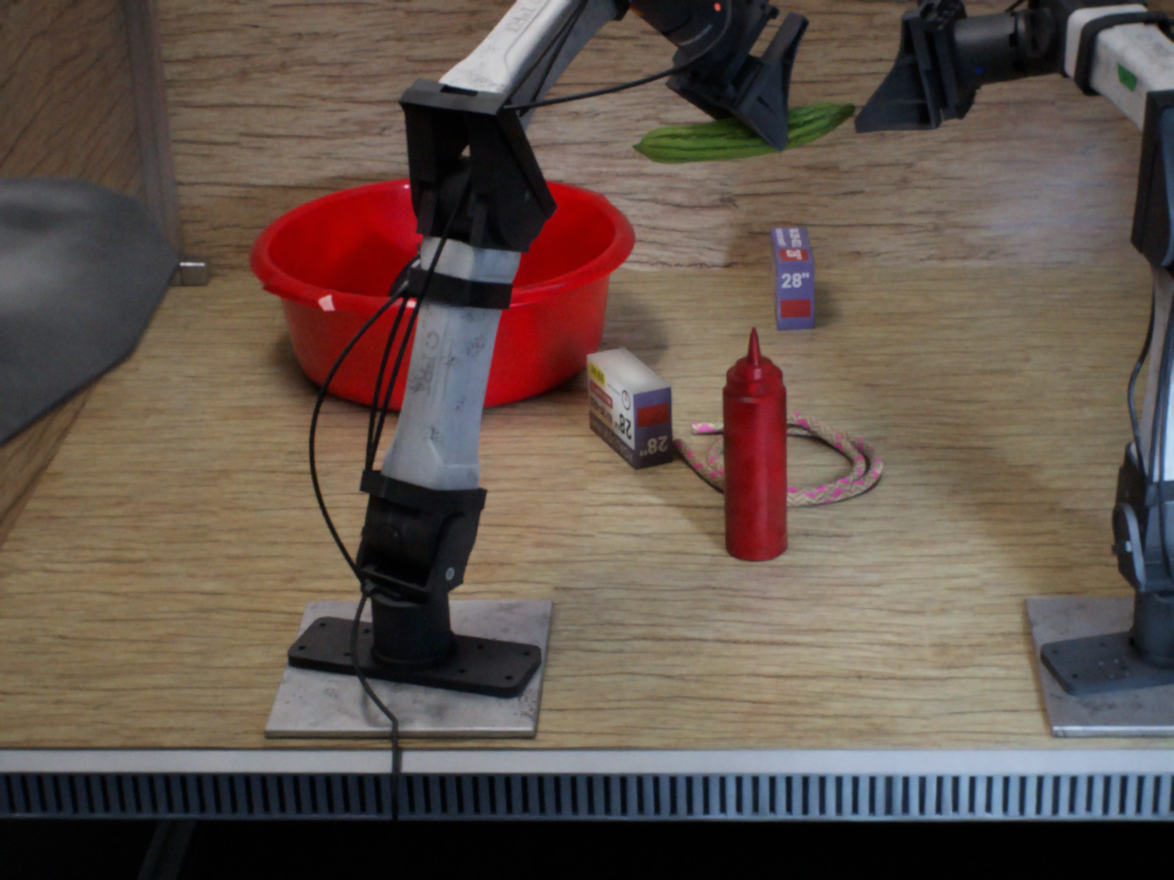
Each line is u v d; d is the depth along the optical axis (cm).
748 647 204.0
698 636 205.9
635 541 222.1
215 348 267.0
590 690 198.6
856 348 260.5
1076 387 249.2
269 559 221.5
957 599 210.0
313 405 252.2
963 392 249.1
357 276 271.5
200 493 234.4
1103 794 186.8
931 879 300.5
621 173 278.7
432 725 192.9
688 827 312.7
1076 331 262.5
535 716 193.8
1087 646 198.2
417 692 197.6
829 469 234.1
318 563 220.4
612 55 273.1
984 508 225.4
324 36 274.1
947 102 209.8
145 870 270.4
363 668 199.7
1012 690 196.1
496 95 188.5
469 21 272.5
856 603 210.1
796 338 263.5
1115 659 196.2
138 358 265.3
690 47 210.9
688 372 256.3
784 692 197.2
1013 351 258.2
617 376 236.2
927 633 205.0
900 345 260.8
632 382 234.7
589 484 233.0
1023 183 276.4
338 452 241.6
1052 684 195.0
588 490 231.9
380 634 198.7
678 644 204.9
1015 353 257.7
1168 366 177.2
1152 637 194.6
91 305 49.7
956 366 255.2
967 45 206.6
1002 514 224.2
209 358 264.5
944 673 198.9
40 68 239.2
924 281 277.2
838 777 187.6
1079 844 306.0
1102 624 203.4
